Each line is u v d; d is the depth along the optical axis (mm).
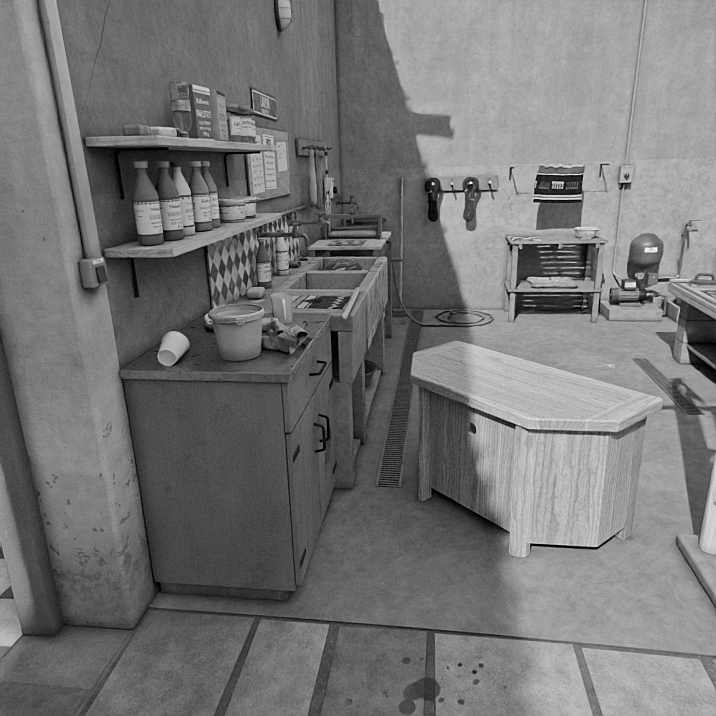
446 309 5926
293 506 1879
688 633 1855
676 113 5088
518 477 2116
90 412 1692
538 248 5578
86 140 1611
